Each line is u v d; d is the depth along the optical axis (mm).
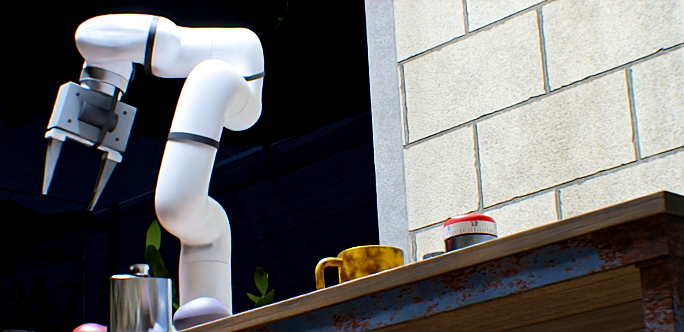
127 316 2080
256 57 2397
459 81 3274
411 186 3325
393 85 3418
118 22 2408
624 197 2897
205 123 2257
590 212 1490
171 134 2271
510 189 3112
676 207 1438
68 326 6995
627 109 2929
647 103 2896
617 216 1465
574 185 2991
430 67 3347
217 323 1887
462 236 1691
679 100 2843
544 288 1714
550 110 3071
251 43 2399
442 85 3309
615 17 2990
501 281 1564
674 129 2840
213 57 2399
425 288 1641
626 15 2971
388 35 3459
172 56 2406
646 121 2891
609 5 3007
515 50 3170
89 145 2451
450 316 1835
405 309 1658
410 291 1657
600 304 1812
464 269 1605
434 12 3368
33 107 6651
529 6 3163
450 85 3291
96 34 2410
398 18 3451
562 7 3096
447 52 3316
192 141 2251
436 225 3248
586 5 3050
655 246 1431
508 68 3175
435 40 3350
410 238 3299
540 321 1891
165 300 2108
